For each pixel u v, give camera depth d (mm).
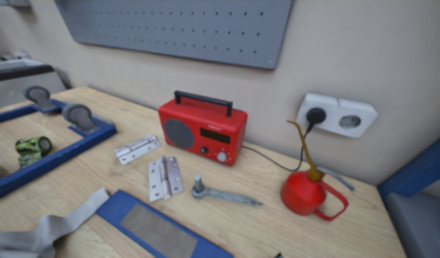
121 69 684
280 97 408
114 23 530
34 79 870
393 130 329
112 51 646
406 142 330
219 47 398
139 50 544
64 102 691
